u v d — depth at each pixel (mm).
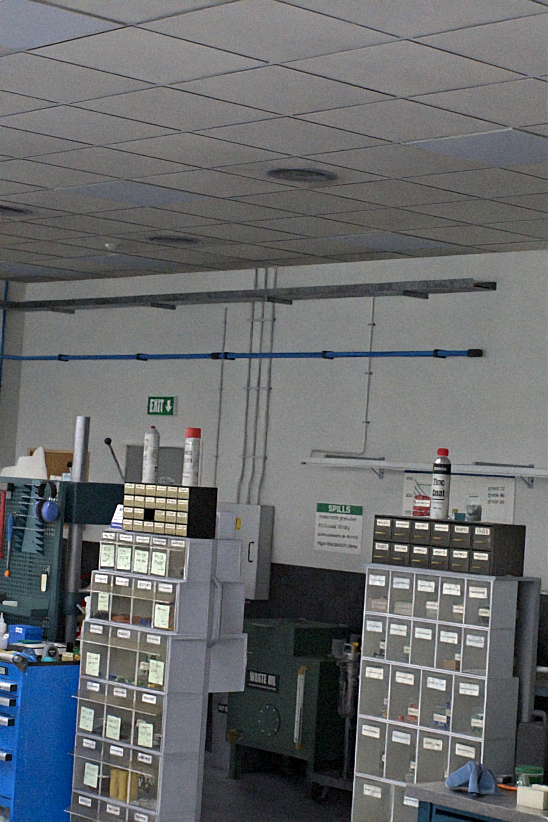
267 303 11813
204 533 7457
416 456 10720
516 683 6142
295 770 11302
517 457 10140
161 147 7645
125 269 12463
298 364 11548
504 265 10313
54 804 7742
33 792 7669
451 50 5639
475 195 8374
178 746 7359
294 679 10550
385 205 8873
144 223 10061
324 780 10191
